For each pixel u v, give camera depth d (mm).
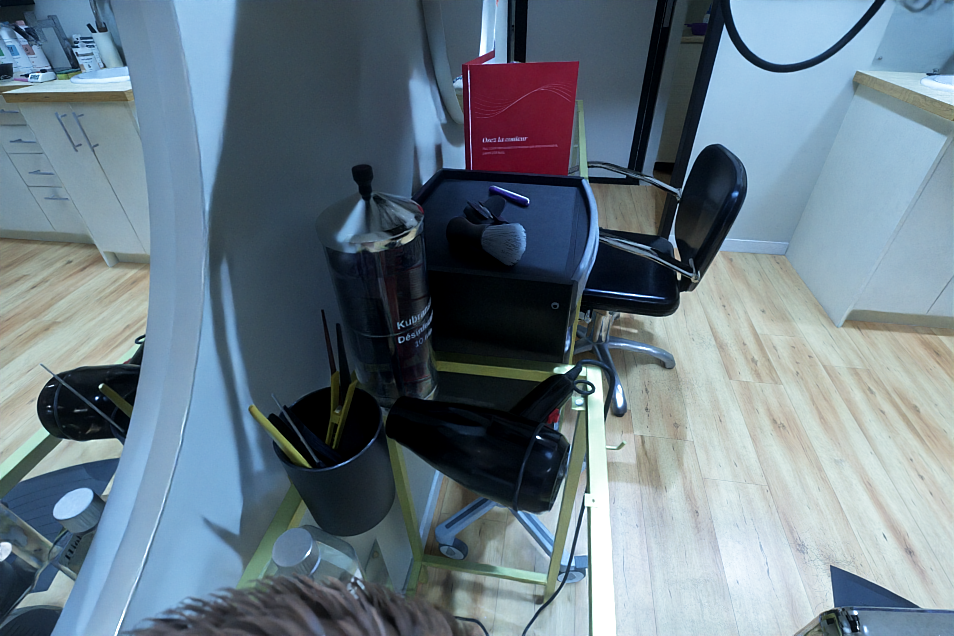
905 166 1581
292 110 453
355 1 562
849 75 1861
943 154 1441
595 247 674
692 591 1102
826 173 2064
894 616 427
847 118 1935
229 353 394
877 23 1738
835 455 1401
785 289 2135
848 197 1892
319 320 550
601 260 1483
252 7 379
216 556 397
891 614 429
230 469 408
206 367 367
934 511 1243
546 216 737
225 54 355
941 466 1356
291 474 369
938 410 1531
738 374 1694
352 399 415
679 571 1141
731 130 2073
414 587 1002
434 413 451
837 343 1821
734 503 1284
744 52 288
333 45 520
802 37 1811
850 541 1186
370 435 458
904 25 1725
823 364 1726
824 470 1360
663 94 2817
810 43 1819
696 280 1149
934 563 1131
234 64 366
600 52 2747
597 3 2596
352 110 584
